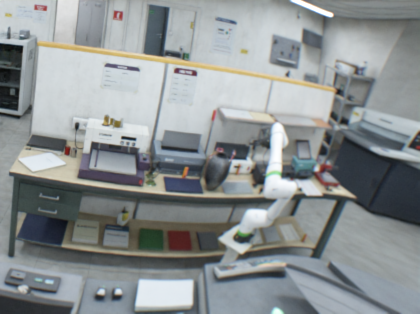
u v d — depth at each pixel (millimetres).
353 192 3390
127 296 1473
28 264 2861
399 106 3601
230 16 5599
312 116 2763
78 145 3251
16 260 2900
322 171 2444
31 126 3381
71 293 1455
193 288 1453
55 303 1010
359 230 2917
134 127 2935
